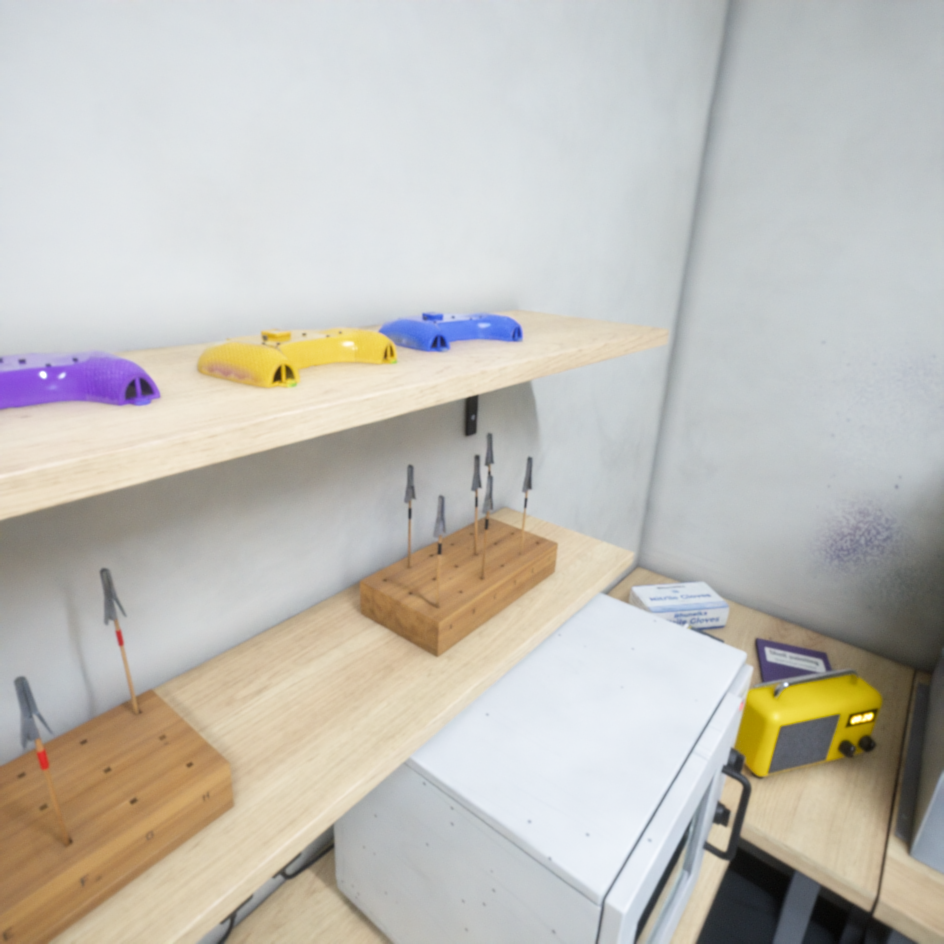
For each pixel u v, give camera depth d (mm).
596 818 630
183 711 634
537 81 914
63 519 552
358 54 667
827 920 1764
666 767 696
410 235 792
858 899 963
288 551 766
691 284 1561
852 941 1650
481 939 695
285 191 640
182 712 632
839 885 976
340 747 599
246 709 640
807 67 1309
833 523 1495
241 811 530
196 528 657
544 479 1250
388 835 766
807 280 1403
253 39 576
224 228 599
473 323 705
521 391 1097
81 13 472
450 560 850
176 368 498
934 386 1308
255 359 455
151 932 438
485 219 901
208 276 599
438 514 690
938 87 1192
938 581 1391
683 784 678
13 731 565
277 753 589
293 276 672
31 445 318
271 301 659
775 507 1569
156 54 517
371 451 836
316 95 640
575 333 792
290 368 474
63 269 503
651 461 1723
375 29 676
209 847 498
